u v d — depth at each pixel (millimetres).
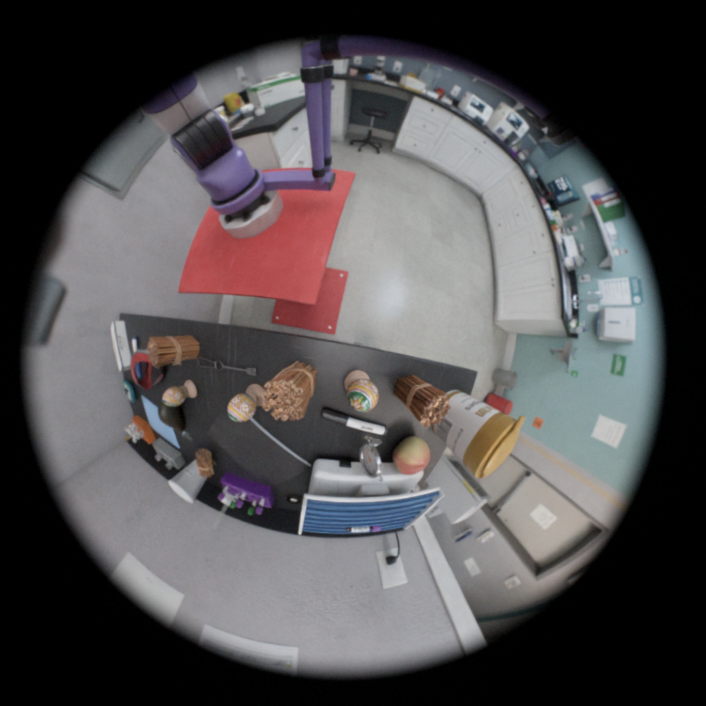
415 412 176
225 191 96
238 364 228
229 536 149
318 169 106
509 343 1232
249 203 141
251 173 96
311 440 262
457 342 1213
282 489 291
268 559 130
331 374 242
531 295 620
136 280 192
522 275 675
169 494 147
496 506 667
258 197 150
